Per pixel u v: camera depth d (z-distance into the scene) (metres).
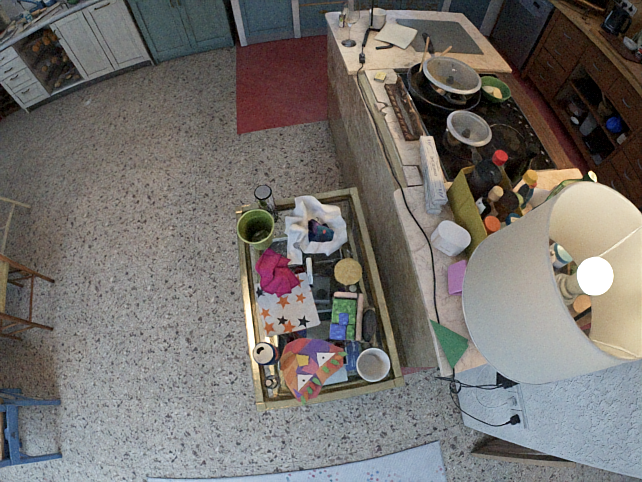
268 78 2.362
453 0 2.347
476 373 1.213
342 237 0.987
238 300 1.651
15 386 1.376
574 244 0.549
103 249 1.772
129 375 1.471
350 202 1.094
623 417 0.451
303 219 1.006
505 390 0.984
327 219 1.031
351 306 0.927
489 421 1.104
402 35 1.270
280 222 1.834
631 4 1.351
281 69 2.409
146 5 1.942
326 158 2.016
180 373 1.489
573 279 0.410
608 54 1.401
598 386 0.544
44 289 1.655
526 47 2.212
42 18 1.680
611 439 0.475
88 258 1.747
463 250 0.860
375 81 1.144
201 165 2.011
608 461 0.468
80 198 1.935
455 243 0.794
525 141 1.059
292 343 0.898
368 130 1.145
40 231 1.832
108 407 1.389
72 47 1.997
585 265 0.380
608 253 0.466
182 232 1.814
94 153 2.104
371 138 1.127
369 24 1.321
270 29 2.472
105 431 1.331
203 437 1.358
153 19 2.084
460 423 1.376
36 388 1.389
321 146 2.057
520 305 0.389
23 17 1.690
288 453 1.338
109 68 2.349
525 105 1.145
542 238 0.358
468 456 1.302
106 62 2.278
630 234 0.381
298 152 2.038
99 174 2.015
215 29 2.358
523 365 0.425
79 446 1.276
